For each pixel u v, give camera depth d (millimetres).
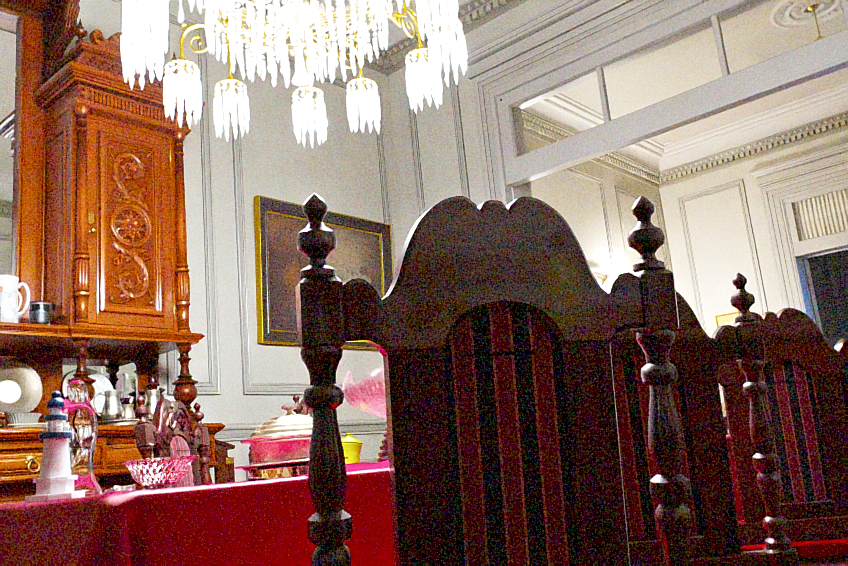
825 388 1868
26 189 3678
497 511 843
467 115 5420
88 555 1073
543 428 870
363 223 5358
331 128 5421
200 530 1165
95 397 3466
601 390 889
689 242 8970
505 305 872
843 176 7950
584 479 869
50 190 3667
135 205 3753
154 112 3865
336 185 5337
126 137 3793
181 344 3718
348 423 4922
